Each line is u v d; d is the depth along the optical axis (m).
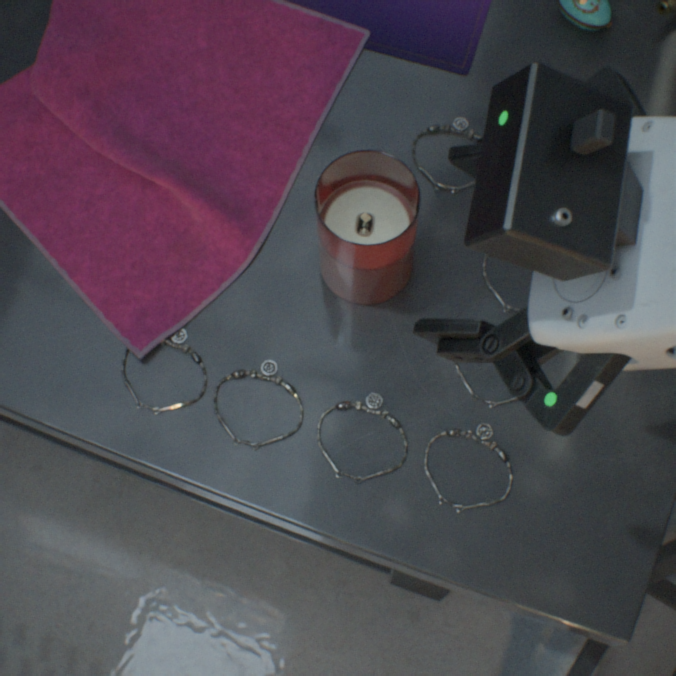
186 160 0.949
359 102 0.967
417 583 1.440
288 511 0.859
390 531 0.852
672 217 0.415
